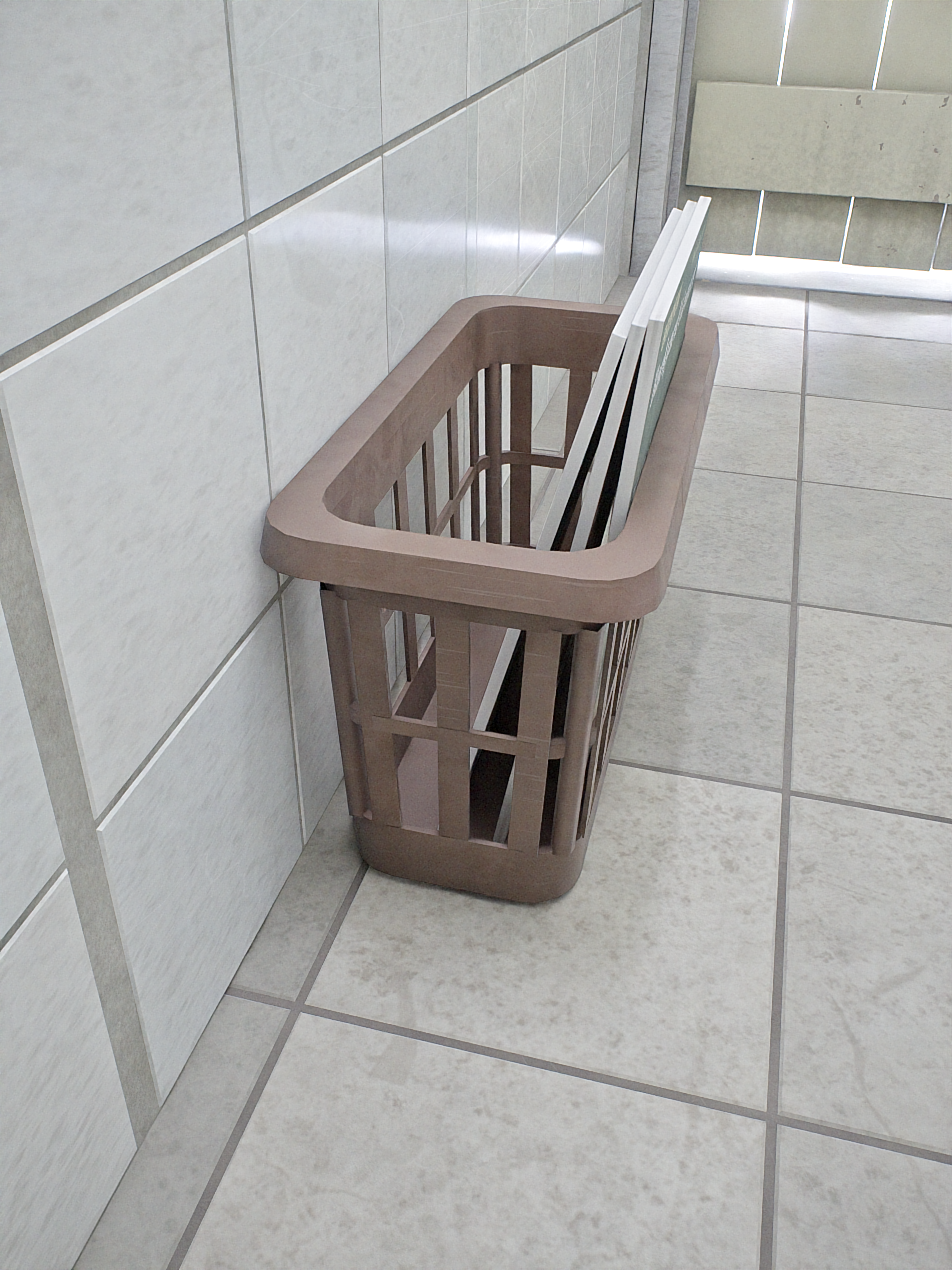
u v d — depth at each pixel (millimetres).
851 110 1345
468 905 541
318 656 546
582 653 449
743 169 1409
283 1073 463
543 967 511
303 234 452
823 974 510
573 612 413
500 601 419
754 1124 447
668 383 564
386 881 554
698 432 545
